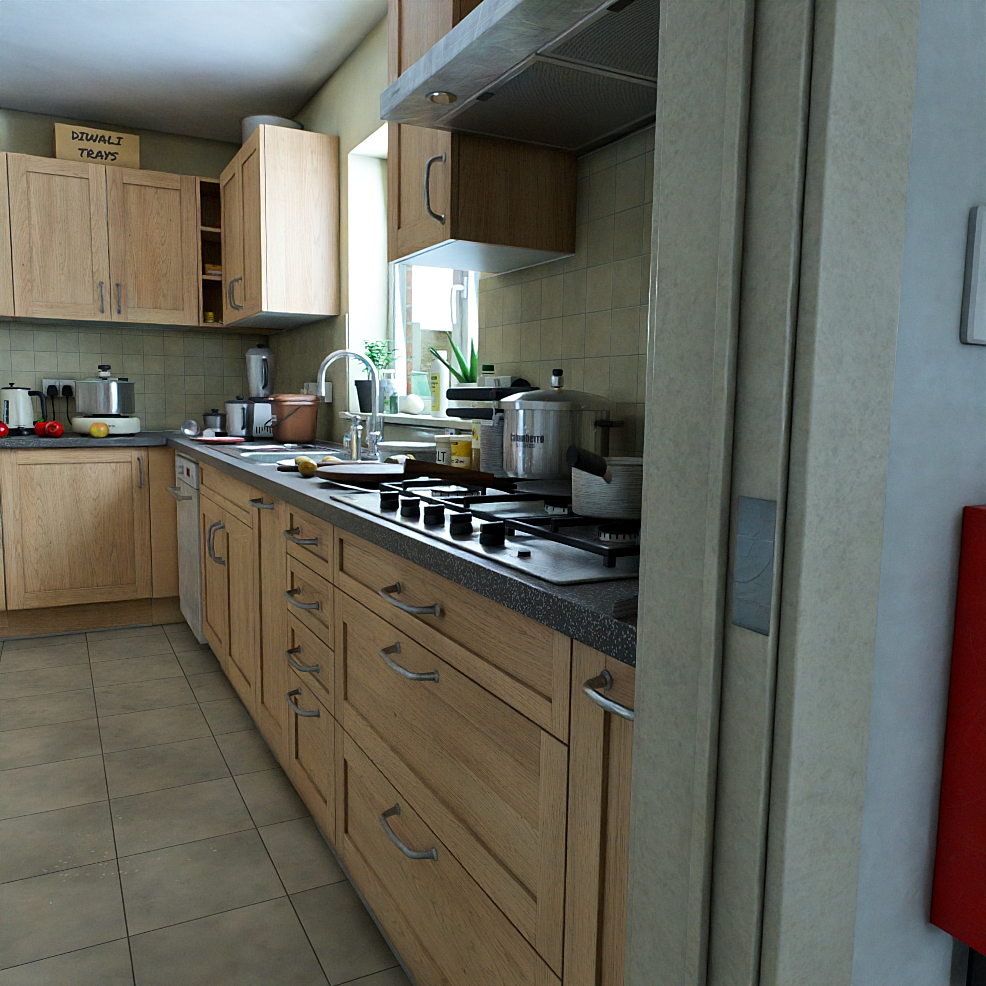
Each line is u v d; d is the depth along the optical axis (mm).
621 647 786
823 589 488
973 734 563
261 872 1969
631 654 773
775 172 476
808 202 463
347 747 1699
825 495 480
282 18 2965
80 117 4072
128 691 3145
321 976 1620
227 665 2909
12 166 3738
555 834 982
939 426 542
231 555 2801
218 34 3106
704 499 539
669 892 586
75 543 3797
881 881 567
